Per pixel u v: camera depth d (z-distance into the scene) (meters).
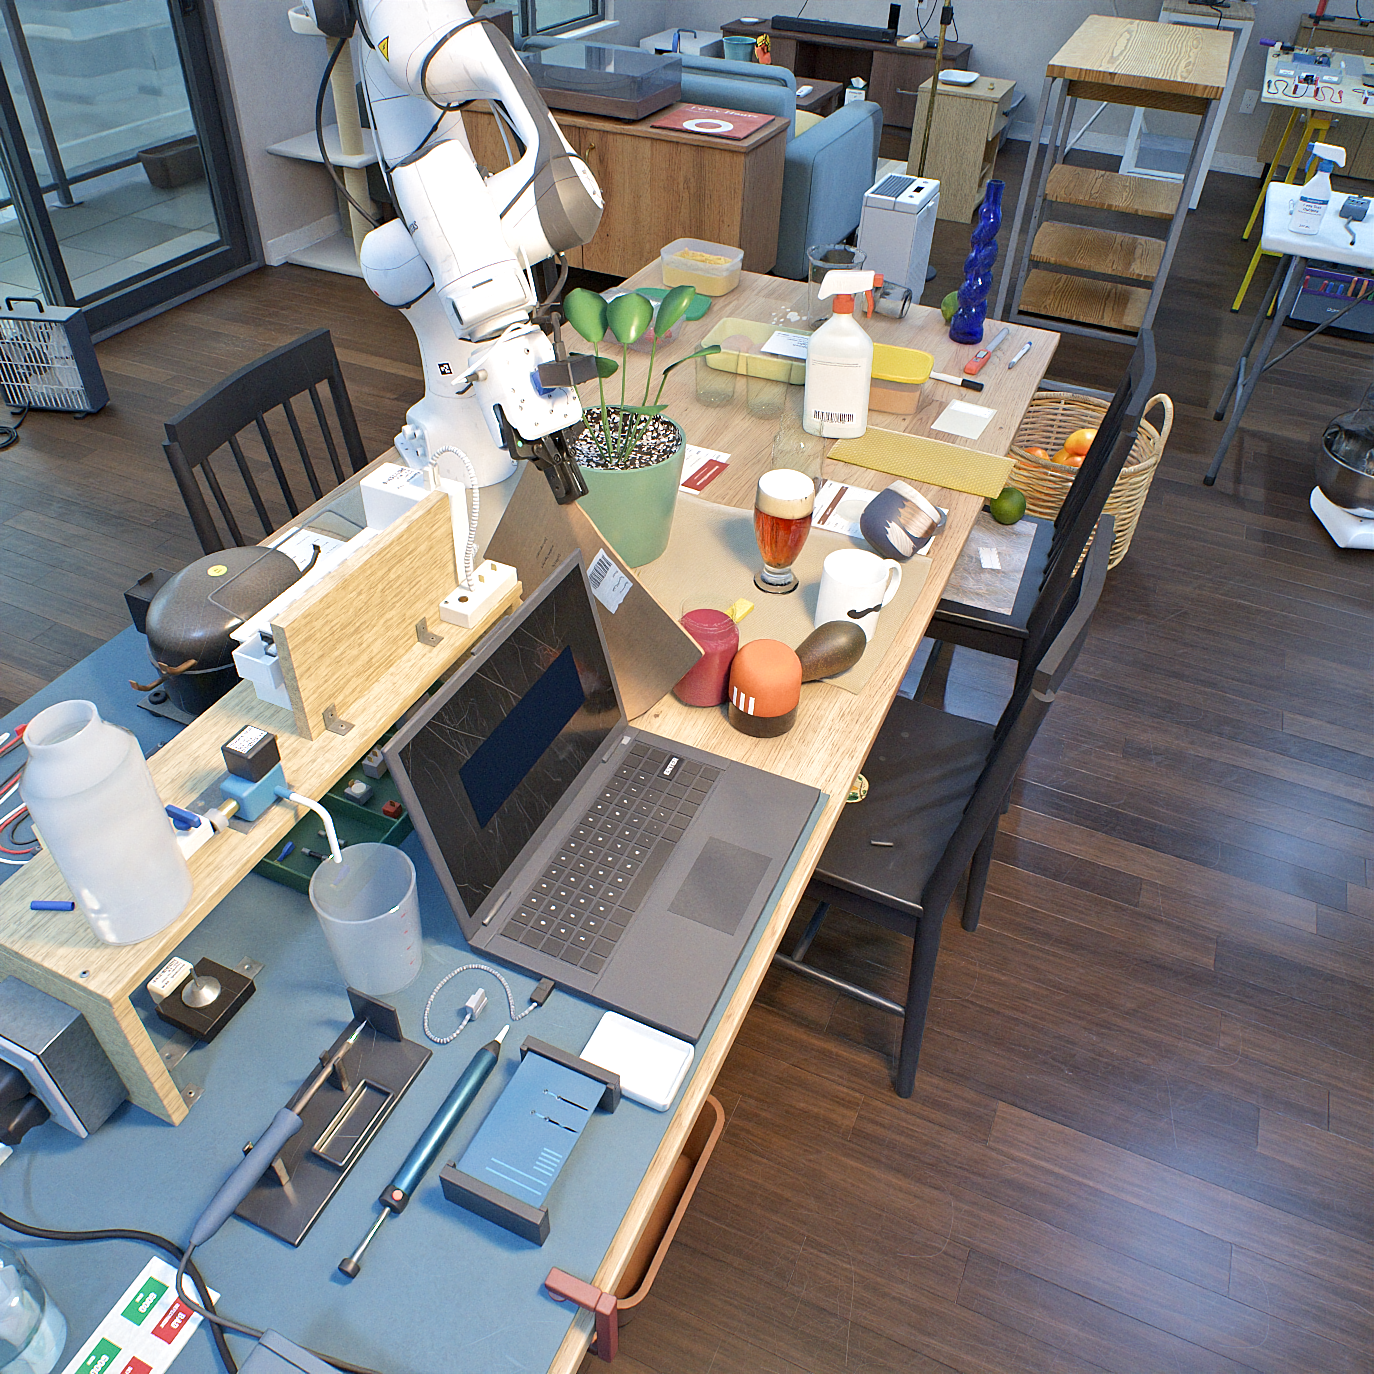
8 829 1.100
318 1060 0.920
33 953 0.774
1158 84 3.092
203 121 3.939
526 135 1.115
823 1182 1.627
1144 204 3.848
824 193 3.941
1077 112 6.146
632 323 1.425
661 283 2.337
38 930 0.789
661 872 1.073
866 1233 1.572
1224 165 5.988
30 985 0.807
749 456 1.771
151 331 3.862
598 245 3.818
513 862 1.049
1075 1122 1.713
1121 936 1.992
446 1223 0.822
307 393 3.528
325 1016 0.952
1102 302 4.218
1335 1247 1.573
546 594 1.055
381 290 1.431
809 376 1.772
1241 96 5.778
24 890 0.815
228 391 1.626
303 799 0.877
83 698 1.253
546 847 1.089
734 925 1.024
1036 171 5.826
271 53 4.059
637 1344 1.449
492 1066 0.912
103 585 2.699
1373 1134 1.709
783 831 1.117
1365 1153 1.685
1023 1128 1.703
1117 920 2.020
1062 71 3.168
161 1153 0.853
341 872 1.060
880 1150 1.668
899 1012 1.621
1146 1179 1.645
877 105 4.329
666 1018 0.947
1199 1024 1.855
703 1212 1.587
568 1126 0.847
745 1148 1.664
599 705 1.164
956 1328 1.477
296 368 1.750
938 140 4.933
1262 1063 1.801
